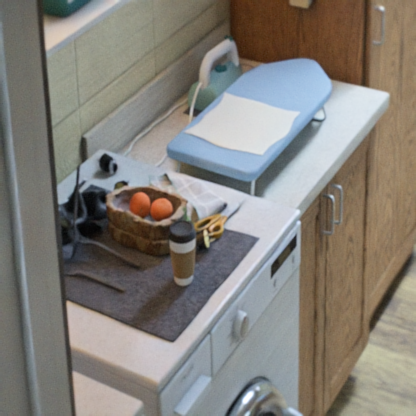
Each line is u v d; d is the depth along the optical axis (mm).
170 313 2389
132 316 2386
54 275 1023
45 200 991
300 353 3260
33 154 945
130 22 3225
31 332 985
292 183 3054
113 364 2265
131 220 2576
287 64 3428
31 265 968
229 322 2455
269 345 2692
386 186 3943
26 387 1012
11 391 992
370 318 4132
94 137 3121
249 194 3016
